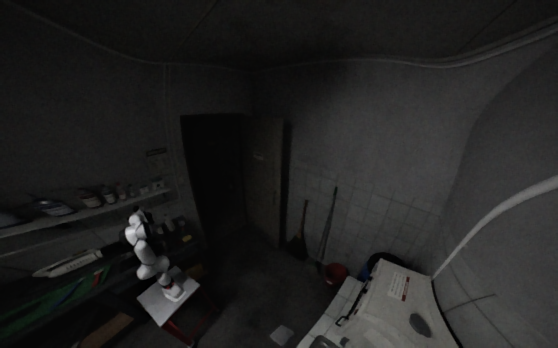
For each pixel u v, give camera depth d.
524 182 0.447
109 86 0.878
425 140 1.032
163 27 0.666
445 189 0.987
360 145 1.409
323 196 1.837
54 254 0.938
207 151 3.724
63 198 0.878
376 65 1.099
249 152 2.162
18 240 0.860
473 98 0.711
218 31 0.815
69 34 0.781
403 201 1.267
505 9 0.524
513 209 0.441
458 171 0.864
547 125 0.475
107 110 0.900
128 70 0.924
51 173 0.832
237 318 1.300
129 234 0.647
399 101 1.084
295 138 1.873
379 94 1.171
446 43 0.623
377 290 0.650
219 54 1.310
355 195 1.571
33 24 0.744
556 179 0.397
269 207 2.185
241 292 1.642
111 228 1.080
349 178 1.567
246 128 2.060
